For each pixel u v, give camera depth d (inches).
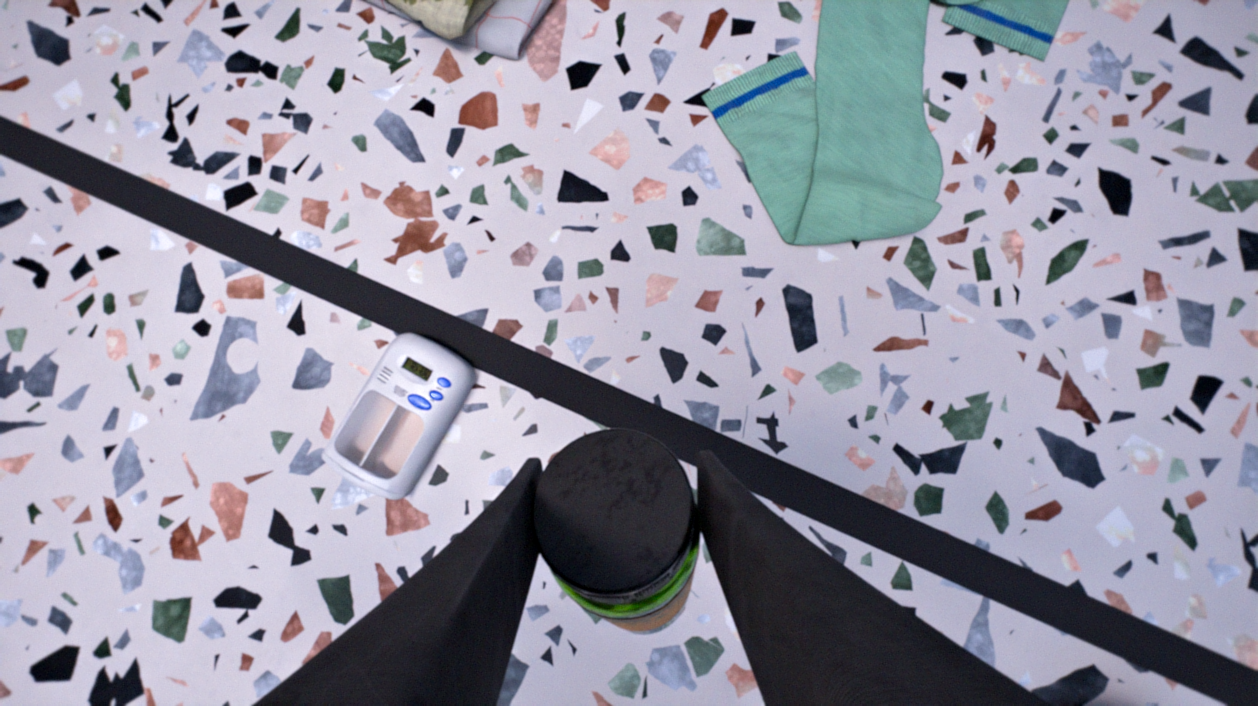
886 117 12.02
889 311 11.47
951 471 10.96
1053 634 10.46
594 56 12.51
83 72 12.76
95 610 10.94
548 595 10.78
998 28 12.28
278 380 11.56
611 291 11.68
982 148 11.96
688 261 11.73
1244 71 12.08
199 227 12.11
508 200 12.04
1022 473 10.92
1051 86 12.14
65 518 11.23
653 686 10.49
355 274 11.86
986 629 10.50
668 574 3.04
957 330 11.38
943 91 12.18
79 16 12.99
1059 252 11.57
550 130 12.26
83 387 11.63
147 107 12.58
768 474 11.02
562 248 11.84
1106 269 11.49
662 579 3.00
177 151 12.40
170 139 12.45
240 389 11.55
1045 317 11.37
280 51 12.72
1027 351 11.28
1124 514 10.76
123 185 12.30
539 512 3.22
